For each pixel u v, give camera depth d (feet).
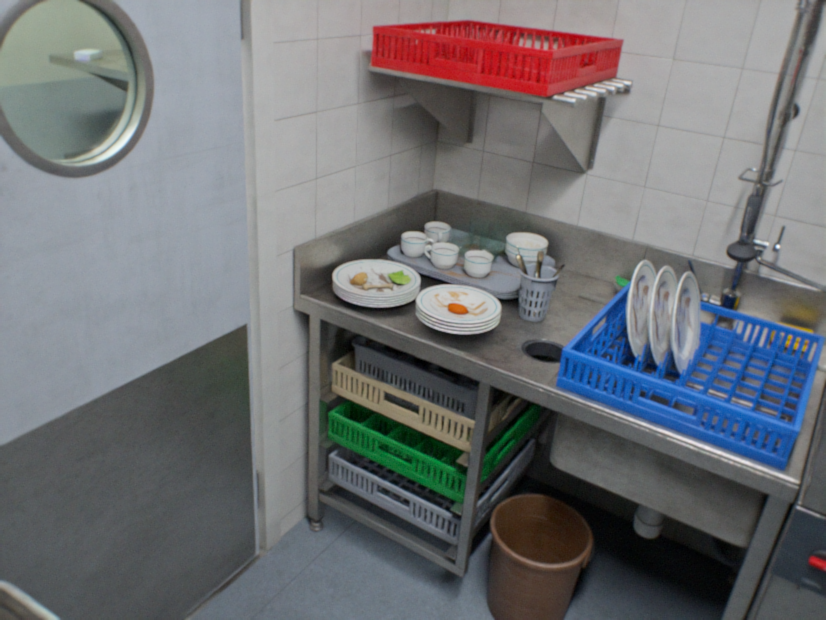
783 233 6.391
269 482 7.216
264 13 5.292
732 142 6.362
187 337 5.657
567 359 5.455
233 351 6.169
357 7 6.187
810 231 6.267
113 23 4.450
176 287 5.401
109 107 10.318
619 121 6.838
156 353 5.432
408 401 6.961
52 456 4.907
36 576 5.103
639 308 5.825
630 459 5.493
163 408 5.665
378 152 7.118
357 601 7.070
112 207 4.717
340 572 7.381
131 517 5.731
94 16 9.718
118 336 5.079
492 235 7.956
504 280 7.063
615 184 7.071
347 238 6.927
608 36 6.626
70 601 5.450
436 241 7.651
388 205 7.574
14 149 4.047
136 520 5.789
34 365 4.582
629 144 6.862
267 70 5.490
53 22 9.276
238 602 6.960
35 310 4.471
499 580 6.718
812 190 6.147
